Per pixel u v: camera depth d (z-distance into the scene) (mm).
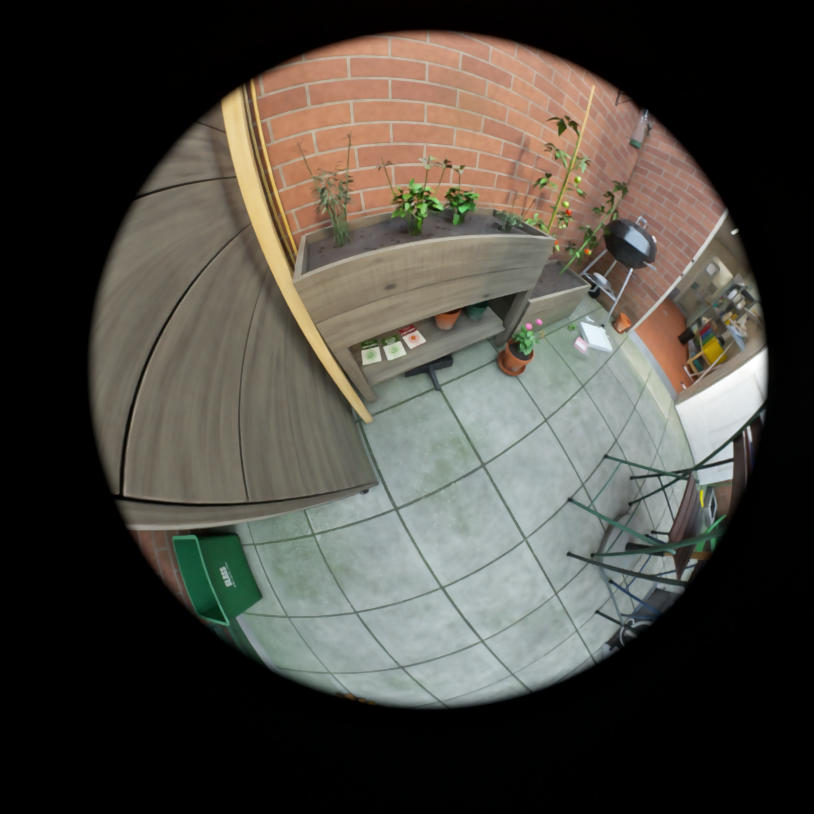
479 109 231
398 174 402
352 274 329
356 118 198
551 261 1073
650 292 845
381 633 280
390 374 747
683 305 2363
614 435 744
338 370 526
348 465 435
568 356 1020
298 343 429
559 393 887
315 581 394
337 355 493
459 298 538
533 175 501
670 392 879
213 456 89
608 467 655
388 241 418
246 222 208
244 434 144
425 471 701
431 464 716
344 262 300
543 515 580
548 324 1130
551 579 400
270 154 179
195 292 100
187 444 66
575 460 698
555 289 904
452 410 840
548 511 587
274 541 459
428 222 512
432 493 656
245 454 132
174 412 62
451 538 556
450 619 338
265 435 182
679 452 591
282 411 249
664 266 626
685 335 1233
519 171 479
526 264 525
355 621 305
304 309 360
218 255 137
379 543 534
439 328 878
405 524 585
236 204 161
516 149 383
